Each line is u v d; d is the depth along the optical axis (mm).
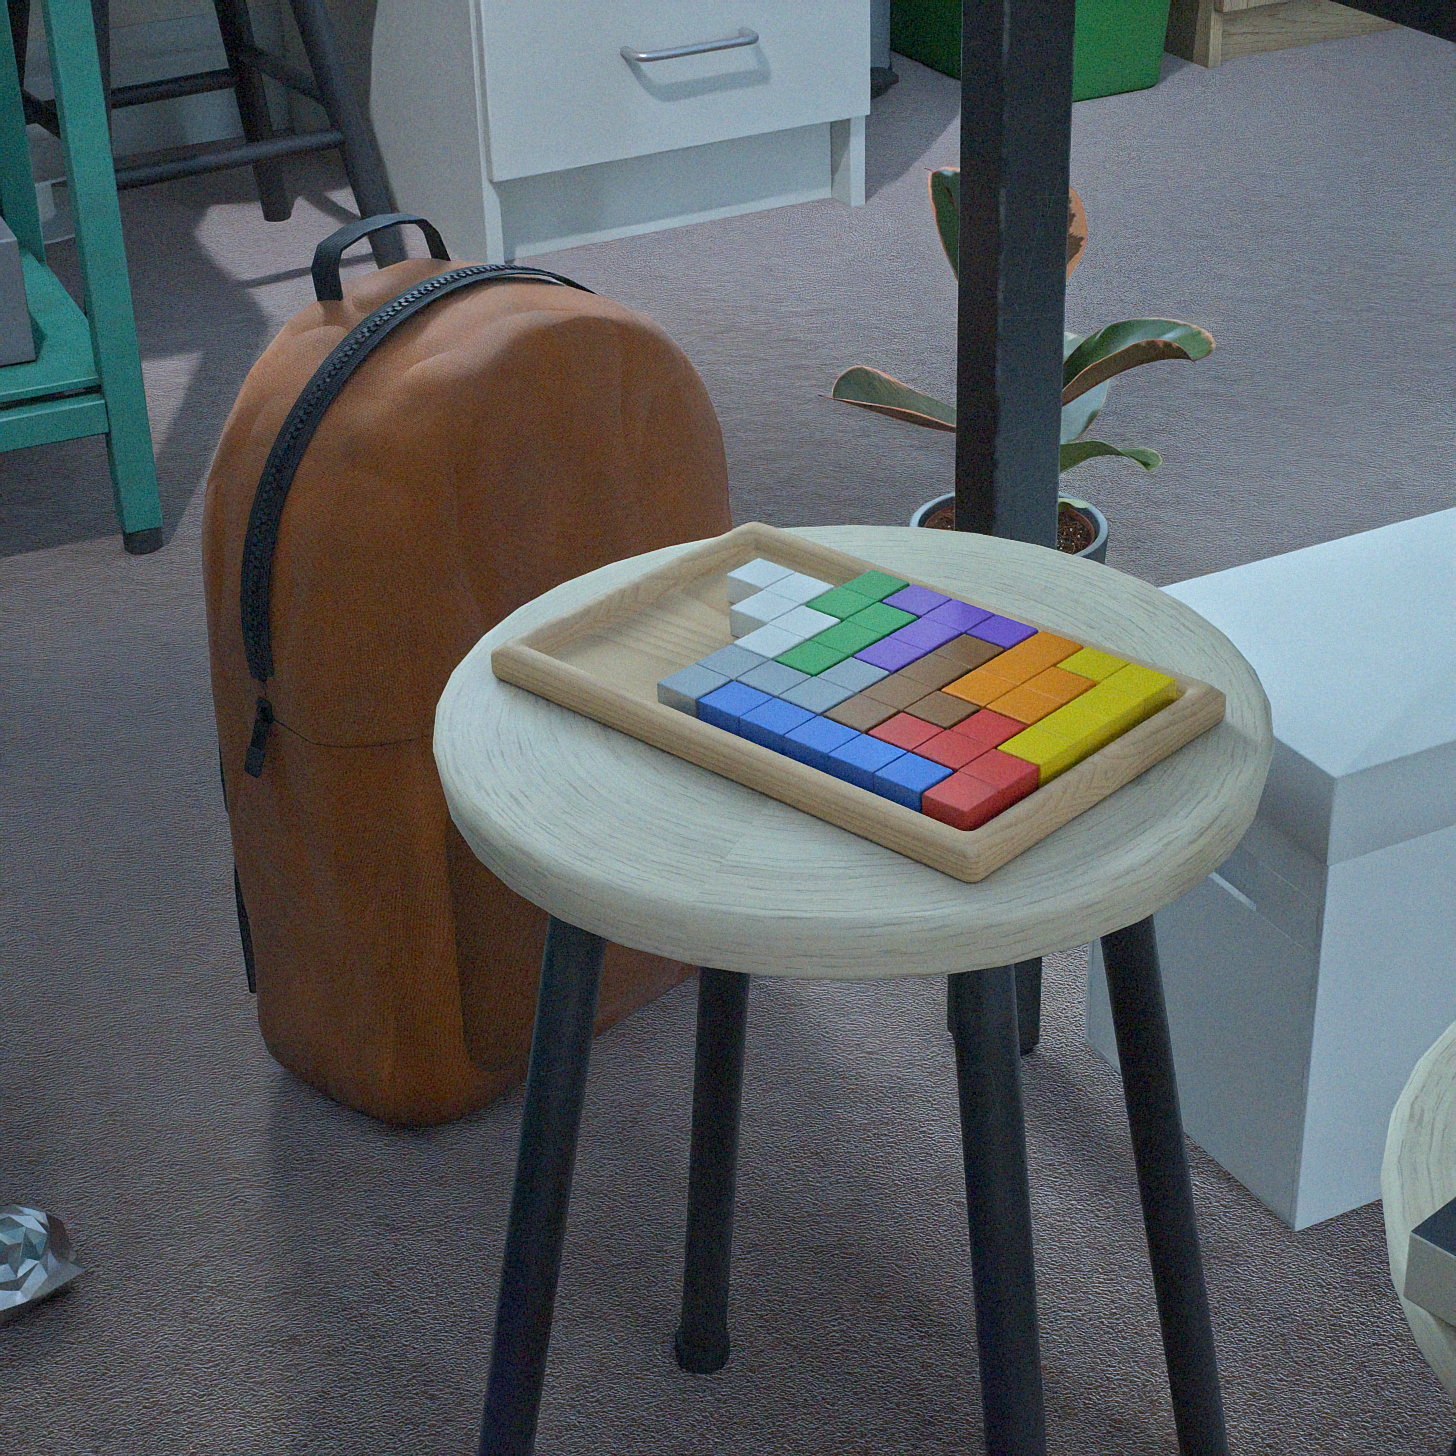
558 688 989
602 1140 1518
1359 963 1367
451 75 2687
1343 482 2256
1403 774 1313
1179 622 1039
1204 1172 1479
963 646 989
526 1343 1059
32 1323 1399
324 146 2595
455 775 953
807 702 956
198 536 2223
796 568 1076
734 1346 1370
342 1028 1490
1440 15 1023
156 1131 1536
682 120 2736
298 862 1456
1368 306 2602
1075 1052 1577
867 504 2241
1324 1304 1385
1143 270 2706
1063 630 1035
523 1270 1045
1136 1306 1387
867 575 1042
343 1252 1441
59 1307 1409
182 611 2104
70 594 2135
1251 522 2194
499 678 1014
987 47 1290
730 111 2757
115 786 1873
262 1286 1419
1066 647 987
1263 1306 1385
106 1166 1509
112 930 1716
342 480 1349
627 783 944
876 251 2773
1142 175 2962
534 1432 1087
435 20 2689
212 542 1409
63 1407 1345
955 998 934
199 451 2374
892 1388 1340
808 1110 1537
